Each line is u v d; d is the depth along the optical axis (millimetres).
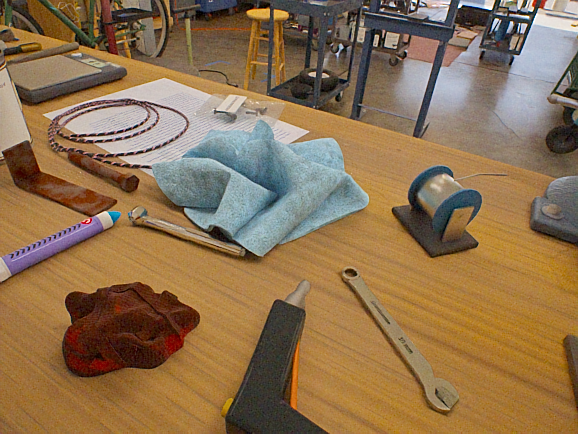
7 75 451
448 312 334
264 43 4454
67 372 270
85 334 259
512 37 4306
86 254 362
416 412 263
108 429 242
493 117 3127
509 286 363
